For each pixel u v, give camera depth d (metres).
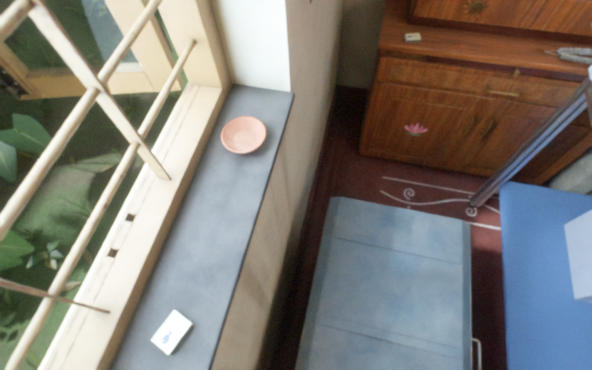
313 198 1.803
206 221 0.601
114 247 0.550
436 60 1.212
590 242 1.271
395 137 1.641
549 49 1.152
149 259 0.551
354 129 2.012
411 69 1.271
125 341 0.511
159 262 0.568
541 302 1.295
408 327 0.892
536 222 1.449
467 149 1.593
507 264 1.368
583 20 1.070
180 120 0.673
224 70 0.705
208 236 0.587
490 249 1.636
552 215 1.462
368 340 0.880
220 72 0.687
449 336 0.878
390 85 1.366
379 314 0.910
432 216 1.039
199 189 0.633
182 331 0.503
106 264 0.537
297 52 0.744
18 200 0.335
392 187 1.817
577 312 1.273
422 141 1.620
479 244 1.650
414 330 0.888
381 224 1.033
